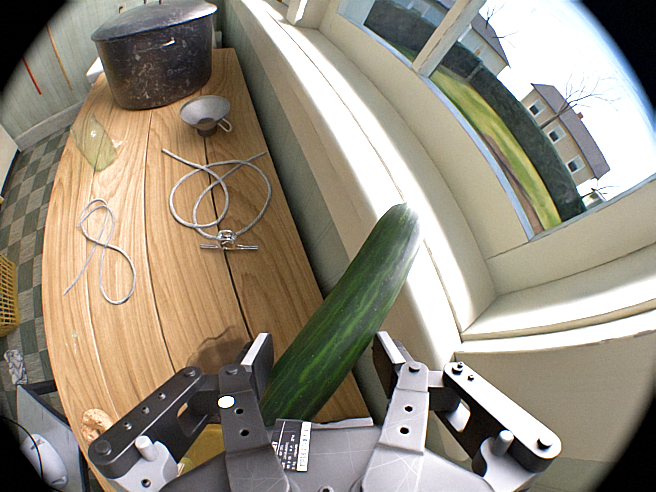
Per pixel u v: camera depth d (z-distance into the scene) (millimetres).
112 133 347
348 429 51
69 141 290
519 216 165
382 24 3868
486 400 51
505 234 183
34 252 670
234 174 422
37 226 714
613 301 54
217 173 410
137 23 184
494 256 202
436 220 201
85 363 207
